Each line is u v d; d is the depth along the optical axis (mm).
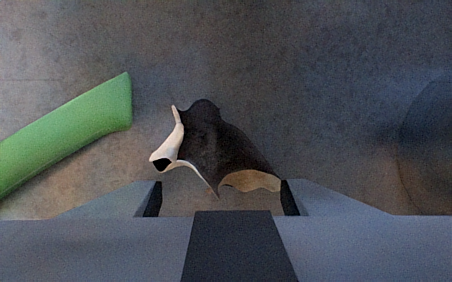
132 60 184
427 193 189
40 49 178
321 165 201
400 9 202
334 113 200
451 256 67
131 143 186
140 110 186
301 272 63
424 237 73
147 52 185
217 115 182
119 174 186
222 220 75
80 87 182
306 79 197
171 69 187
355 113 202
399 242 71
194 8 187
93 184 185
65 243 72
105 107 167
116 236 74
